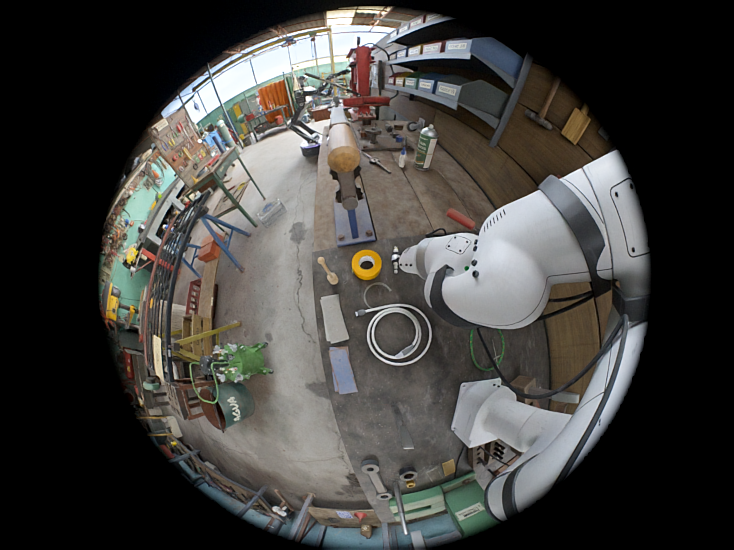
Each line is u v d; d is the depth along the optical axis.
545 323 0.316
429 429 0.235
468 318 0.134
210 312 0.837
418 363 0.292
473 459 0.164
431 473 0.176
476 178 0.503
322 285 0.346
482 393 0.218
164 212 0.781
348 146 0.082
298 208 1.569
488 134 0.326
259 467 0.534
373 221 0.413
